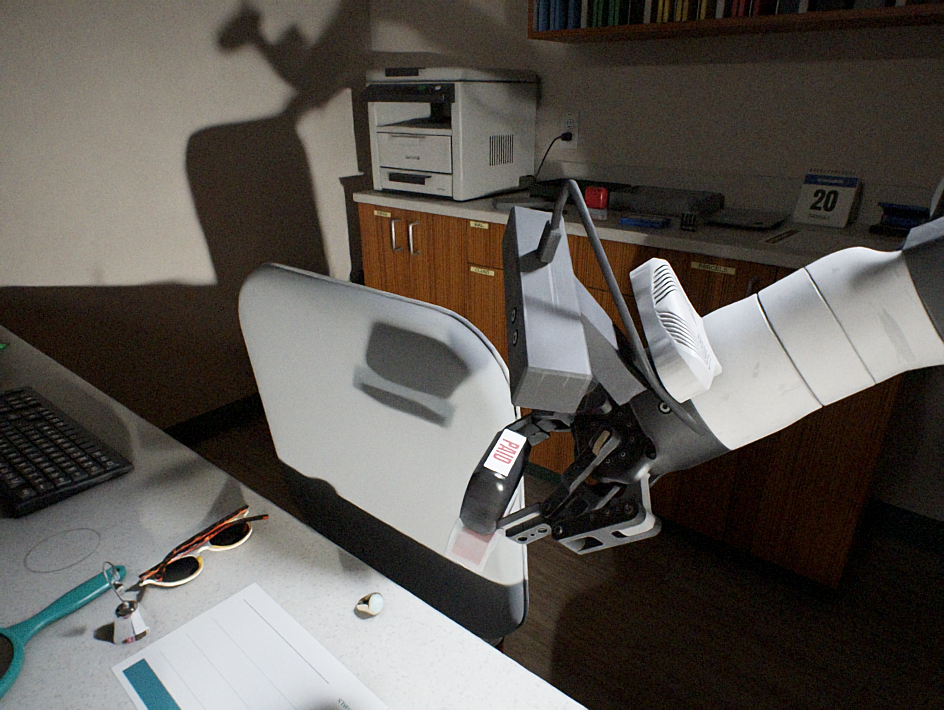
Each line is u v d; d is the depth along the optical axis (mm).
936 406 1650
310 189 2436
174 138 1988
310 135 2374
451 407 582
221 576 653
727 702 1329
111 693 526
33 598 625
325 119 2408
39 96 1686
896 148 1525
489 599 689
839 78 1552
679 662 1422
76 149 1785
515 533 388
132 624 572
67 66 1718
